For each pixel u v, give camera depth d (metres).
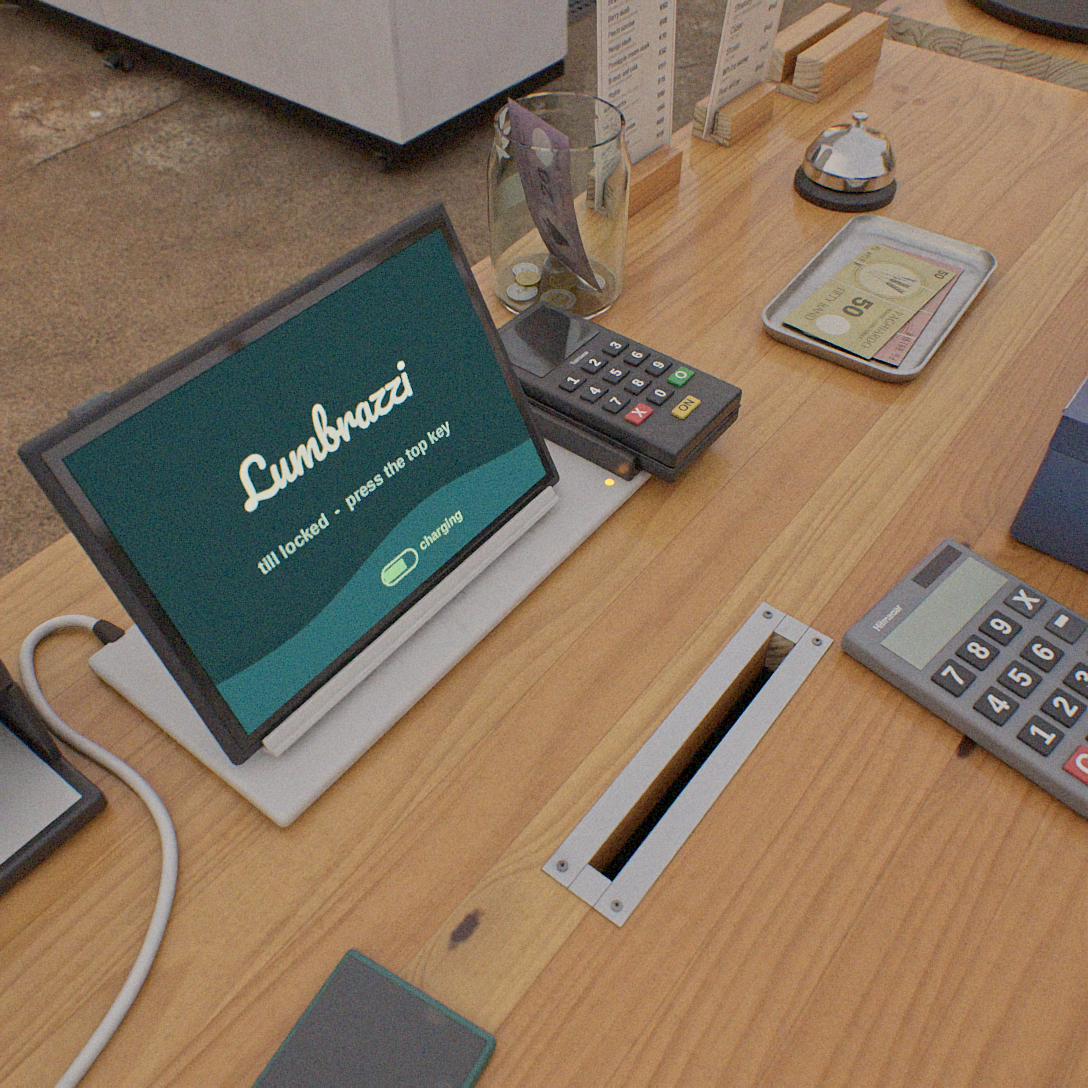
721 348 0.739
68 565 0.597
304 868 0.471
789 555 0.603
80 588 0.585
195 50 2.611
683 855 0.476
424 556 0.549
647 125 0.858
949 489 0.641
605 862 0.499
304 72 2.402
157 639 0.453
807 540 0.611
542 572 0.580
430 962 0.442
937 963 0.443
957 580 0.568
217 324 2.050
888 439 0.673
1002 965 0.442
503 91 2.530
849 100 1.014
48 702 0.532
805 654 0.553
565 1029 0.424
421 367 0.539
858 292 0.776
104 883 0.466
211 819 0.488
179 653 0.460
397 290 0.525
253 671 0.484
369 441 0.520
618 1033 0.423
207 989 0.435
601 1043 0.420
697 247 0.831
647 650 0.556
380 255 0.517
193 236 2.273
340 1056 0.408
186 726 0.509
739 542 0.610
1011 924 0.454
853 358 0.709
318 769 0.492
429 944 0.448
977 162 0.928
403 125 2.315
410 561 0.543
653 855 0.475
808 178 0.880
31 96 2.747
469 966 0.441
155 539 0.447
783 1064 0.415
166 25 2.626
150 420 0.442
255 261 2.206
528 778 0.503
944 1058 0.417
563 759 0.510
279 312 0.481
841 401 0.699
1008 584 0.567
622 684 0.541
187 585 0.459
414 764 0.508
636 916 0.456
